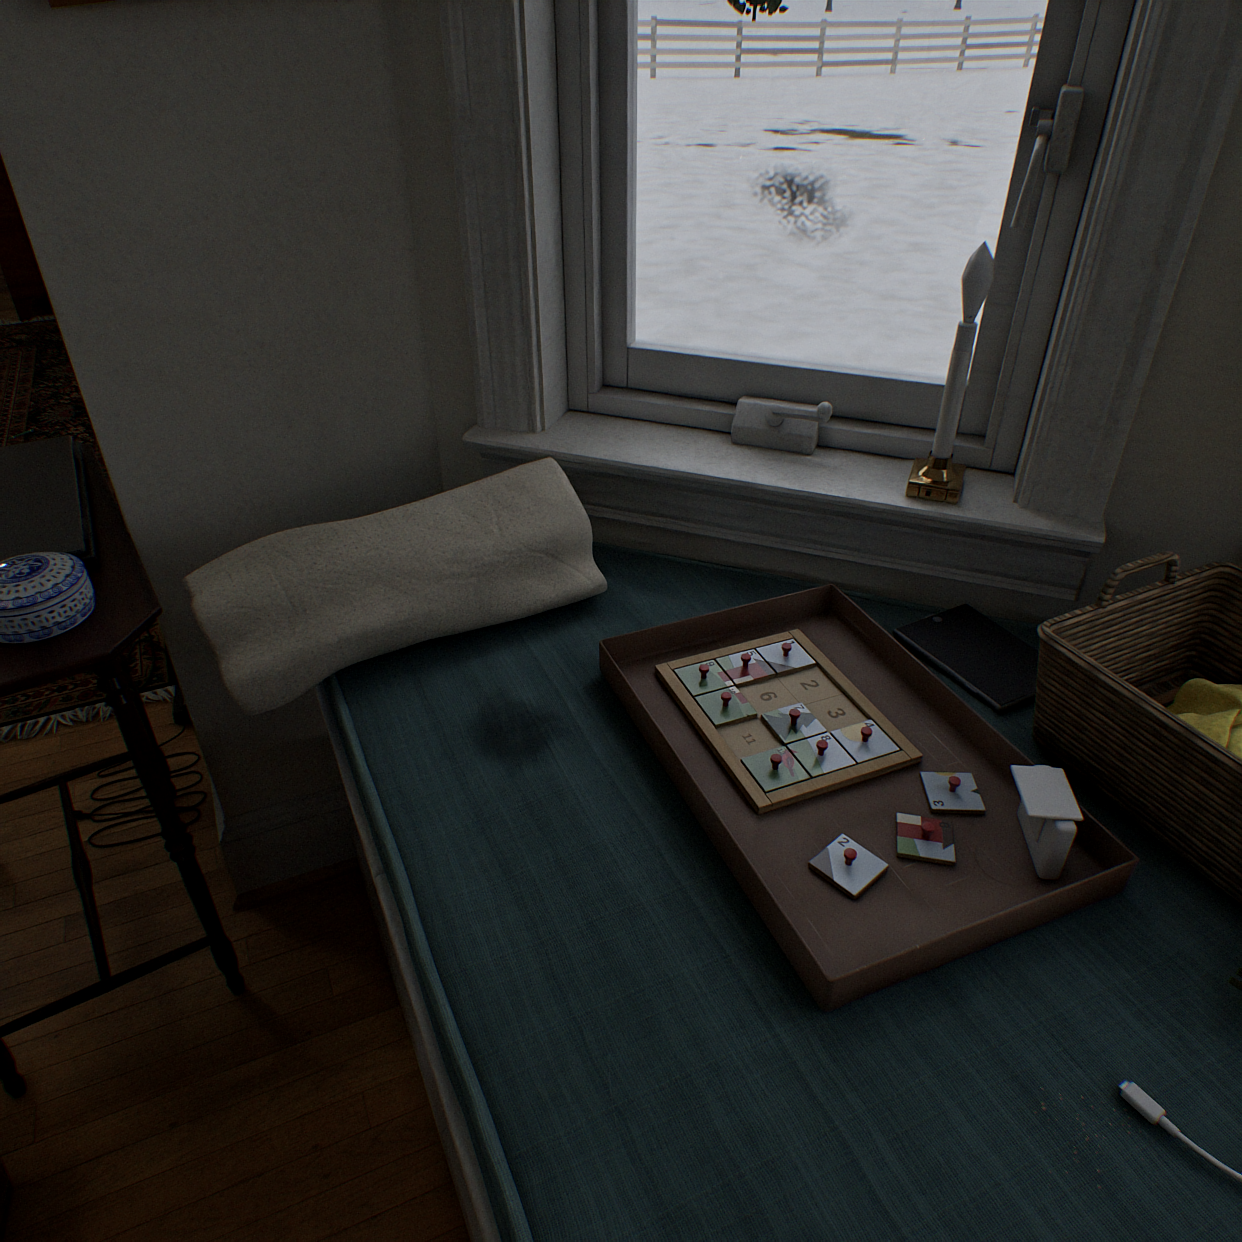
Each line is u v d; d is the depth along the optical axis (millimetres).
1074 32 953
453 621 1067
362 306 1226
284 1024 1447
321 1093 1359
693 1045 699
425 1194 1247
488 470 1346
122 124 1024
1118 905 795
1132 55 862
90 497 1327
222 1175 1267
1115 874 781
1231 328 948
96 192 1046
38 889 1659
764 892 765
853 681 1038
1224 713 869
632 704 976
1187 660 1035
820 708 994
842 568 1246
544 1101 668
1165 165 887
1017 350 1104
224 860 1712
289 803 1586
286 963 1535
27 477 1307
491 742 971
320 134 1106
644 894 813
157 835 1761
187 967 1530
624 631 1132
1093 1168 626
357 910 1621
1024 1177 620
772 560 1276
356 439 1314
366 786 920
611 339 1305
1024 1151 634
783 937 750
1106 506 1084
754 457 1223
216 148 1071
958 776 908
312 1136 1309
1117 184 910
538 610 1116
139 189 1061
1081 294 970
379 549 1040
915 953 719
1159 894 805
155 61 1008
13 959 1542
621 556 1279
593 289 1245
